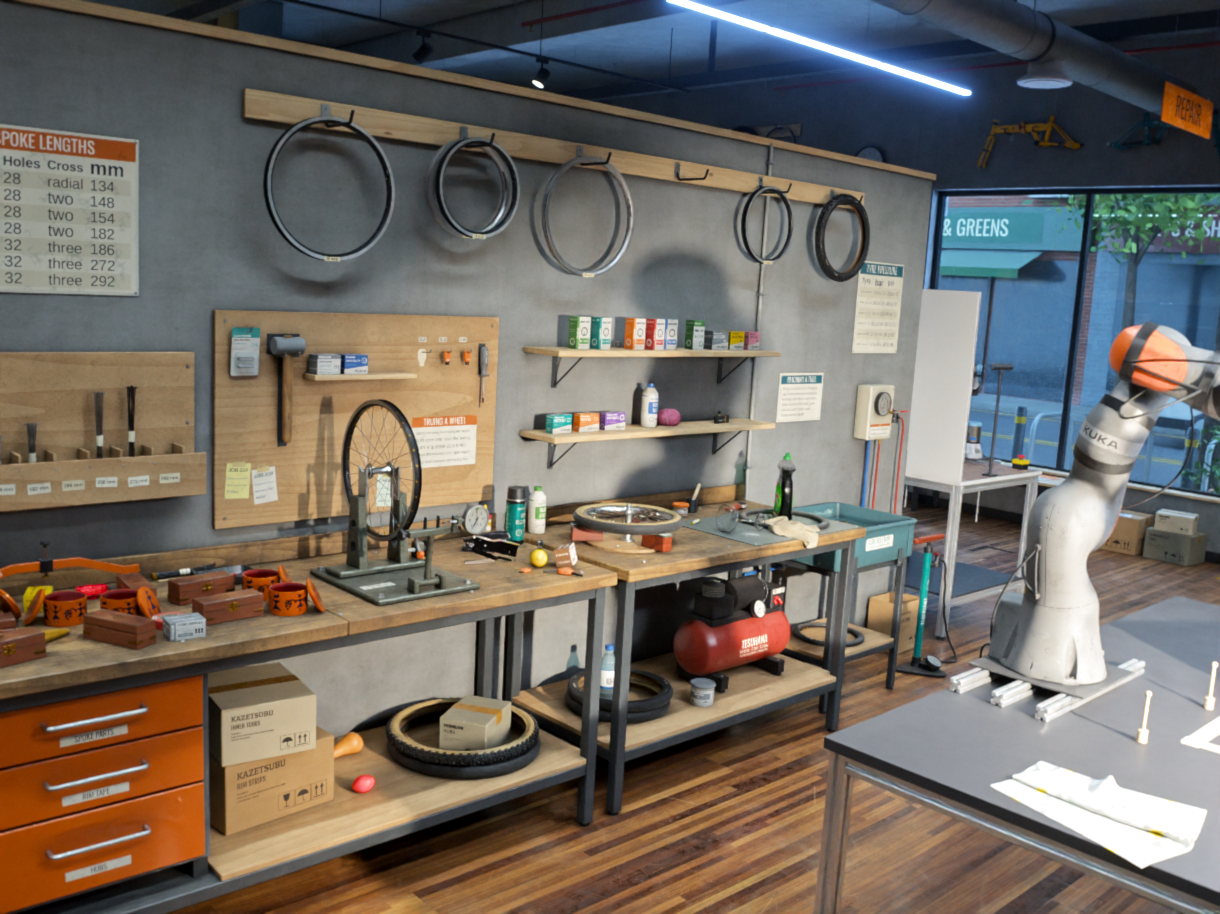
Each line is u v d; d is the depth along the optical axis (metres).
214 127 3.076
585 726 3.571
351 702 3.675
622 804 3.797
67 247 2.859
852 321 5.249
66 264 2.863
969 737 2.271
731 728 4.521
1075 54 6.249
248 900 3.071
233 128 3.113
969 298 5.596
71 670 2.393
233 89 3.095
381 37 10.529
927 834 3.694
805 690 4.358
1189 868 1.763
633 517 4.355
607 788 3.711
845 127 10.244
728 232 4.571
